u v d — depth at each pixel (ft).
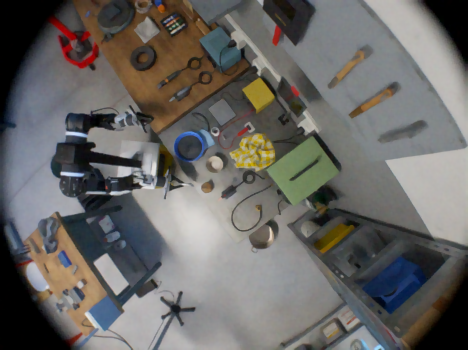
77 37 6.800
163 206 6.971
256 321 6.801
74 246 4.127
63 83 7.165
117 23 4.205
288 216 6.959
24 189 6.987
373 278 2.818
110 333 6.761
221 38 4.018
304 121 3.635
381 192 3.077
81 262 4.112
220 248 6.912
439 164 1.792
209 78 4.316
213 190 4.216
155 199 6.981
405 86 1.589
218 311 6.817
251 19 3.115
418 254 2.834
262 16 2.810
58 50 7.230
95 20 4.387
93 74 7.176
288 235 6.932
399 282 2.428
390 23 1.390
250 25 3.273
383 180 2.838
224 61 3.997
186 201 6.979
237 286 6.857
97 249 4.911
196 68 4.314
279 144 4.257
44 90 7.157
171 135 4.264
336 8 1.664
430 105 1.482
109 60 4.338
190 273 6.874
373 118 2.190
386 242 3.995
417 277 2.632
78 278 4.096
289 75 3.302
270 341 6.767
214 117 4.270
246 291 6.849
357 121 2.473
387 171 2.631
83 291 4.084
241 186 4.219
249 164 4.231
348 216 4.631
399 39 1.416
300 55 2.606
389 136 1.976
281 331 6.784
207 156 4.245
